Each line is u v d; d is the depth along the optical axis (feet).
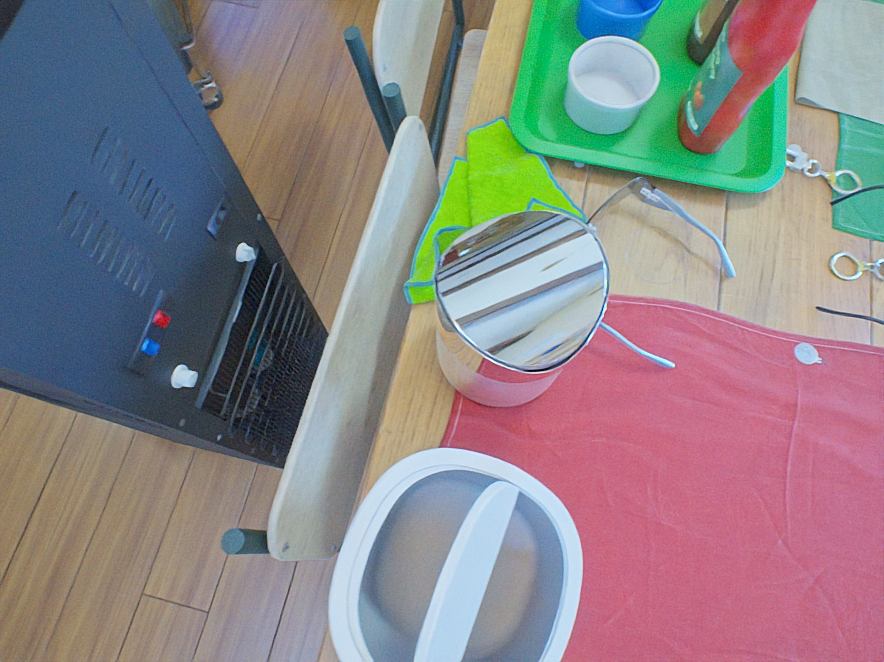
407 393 1.672
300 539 1.606
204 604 3.751
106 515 3.936
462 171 1.909
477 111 1.999
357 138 4.943
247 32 5.344
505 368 1.231
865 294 1.769
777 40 1.485
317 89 5.115
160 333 1.899
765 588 1.497
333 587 0.995
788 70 2.053
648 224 1.851
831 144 1.950
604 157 1.851
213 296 2.230
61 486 4.004
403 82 2.280
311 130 4.971
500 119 1.976
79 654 3.659
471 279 1.238
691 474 1.592
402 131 1.820
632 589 1.497
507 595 1.467
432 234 1.823
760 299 1.765
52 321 1.412
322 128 4.978
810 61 2.029
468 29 5.336
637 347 1.632
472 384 1.487
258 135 4.956
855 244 1.825
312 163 4.861
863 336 1.724
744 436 1.626
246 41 5.299
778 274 1.792
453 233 1.695
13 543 3.878
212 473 4.024
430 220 1.828
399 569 1.491
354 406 1.830
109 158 1.490
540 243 1.265
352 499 1.978
